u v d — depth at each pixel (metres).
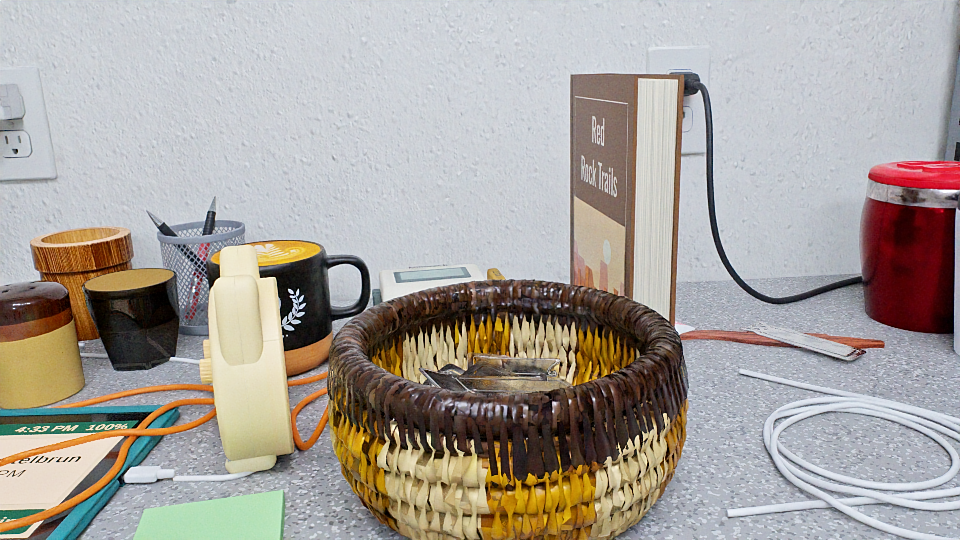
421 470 0.351
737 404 0.547
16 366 0.566
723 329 0.699
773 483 0.445
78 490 0.443
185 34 0.767
